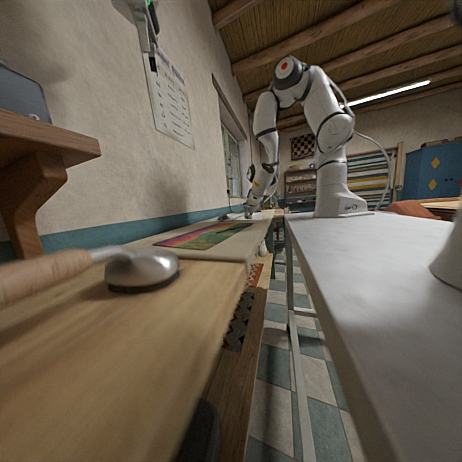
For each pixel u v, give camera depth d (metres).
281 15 1.450
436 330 0.097
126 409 0.087
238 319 0.750
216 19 1.361
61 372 0.112
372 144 3.457
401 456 0.053
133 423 0.081
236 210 1.893
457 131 2.961
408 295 0.131
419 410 0.064
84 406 0.090
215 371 0.533
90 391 0.098
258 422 0.610
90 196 0.449
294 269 1.862
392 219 0.444
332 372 0.755
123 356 0.120
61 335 0.148
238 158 2.668
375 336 0.097
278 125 3.620
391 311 0.116
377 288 0.144
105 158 0.491
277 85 0.568
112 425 0.081
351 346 0.093
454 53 1.936
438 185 2.921
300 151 3.982
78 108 0.428
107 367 0.112
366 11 1.391
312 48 1.805
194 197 0.986
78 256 0.151
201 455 0.318
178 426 0.095
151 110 0.676
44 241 0.359
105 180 0.489
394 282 0.151
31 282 0.118
